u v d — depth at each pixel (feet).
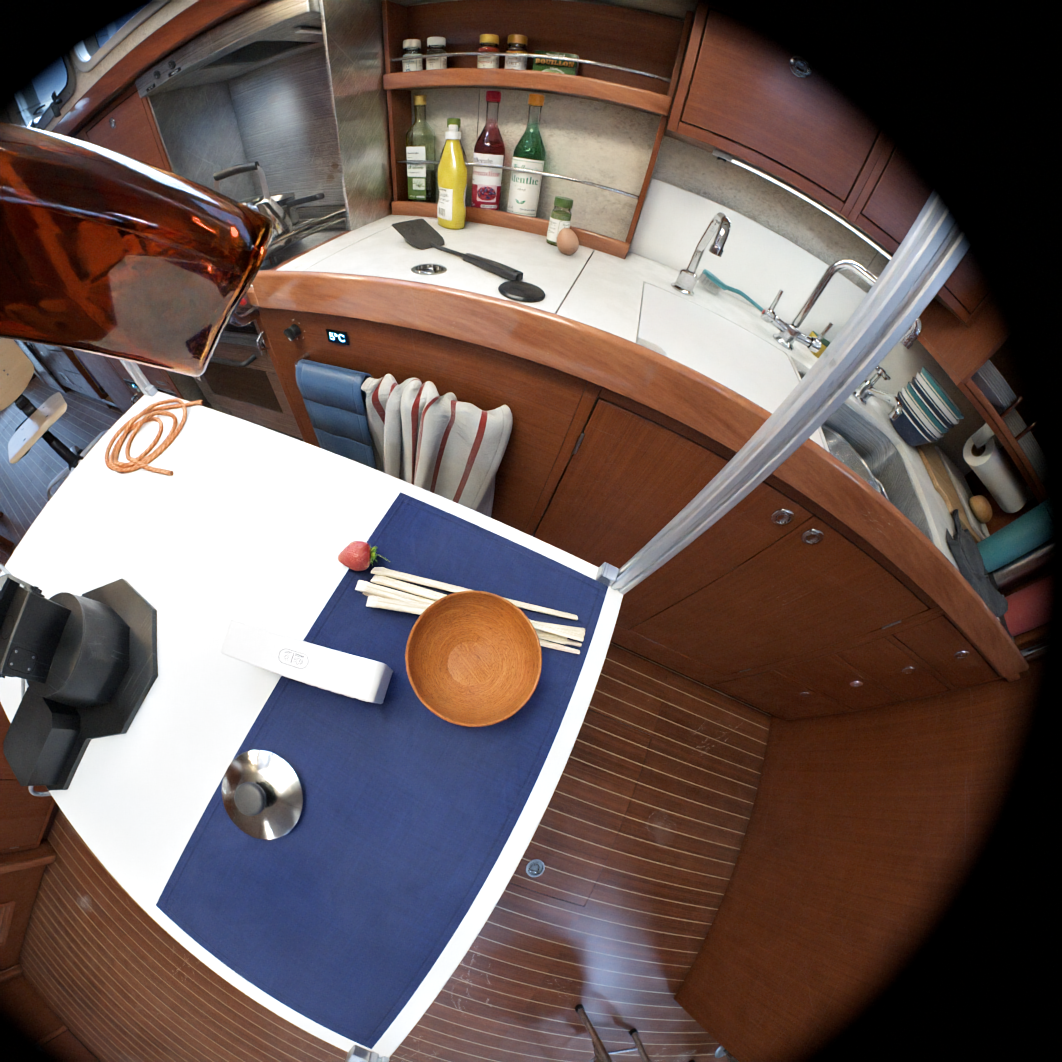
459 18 0.759
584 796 2.939
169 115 1.193
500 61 1.002
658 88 0.811
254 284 1.477
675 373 1.030
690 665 2.934
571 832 2.789
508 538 1.312
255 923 0.730
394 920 0.763
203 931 0.692
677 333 1.314
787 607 1.635
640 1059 1.364
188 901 0.736
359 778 0.960
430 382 1.645
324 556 1.286
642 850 2.633
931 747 0.989
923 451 1.111
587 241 1.798
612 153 1.361
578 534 2.220
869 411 1.258
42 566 1.281
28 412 3.626
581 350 1.161
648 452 1.436
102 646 0.947
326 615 1.185
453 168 1.492
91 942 1.829
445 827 0.896
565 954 2.197
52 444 3.842
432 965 0.692
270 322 1.762
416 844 0.874
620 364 1.125
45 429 3.381
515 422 1.702
